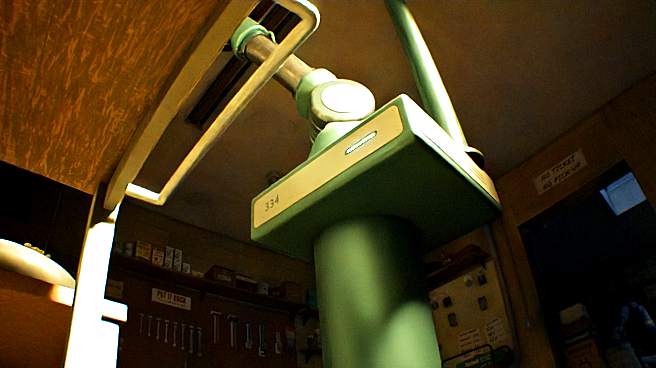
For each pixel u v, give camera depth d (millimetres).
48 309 578
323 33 2705
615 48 2841
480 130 3607
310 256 718
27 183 2595
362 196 587
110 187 544
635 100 3137
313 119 783
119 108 468
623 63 2974
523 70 3043
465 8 2576
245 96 438
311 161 623
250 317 4324
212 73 2881
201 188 3945
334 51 2836
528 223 3843
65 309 577
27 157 511
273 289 4513
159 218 4194
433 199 609
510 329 3451
